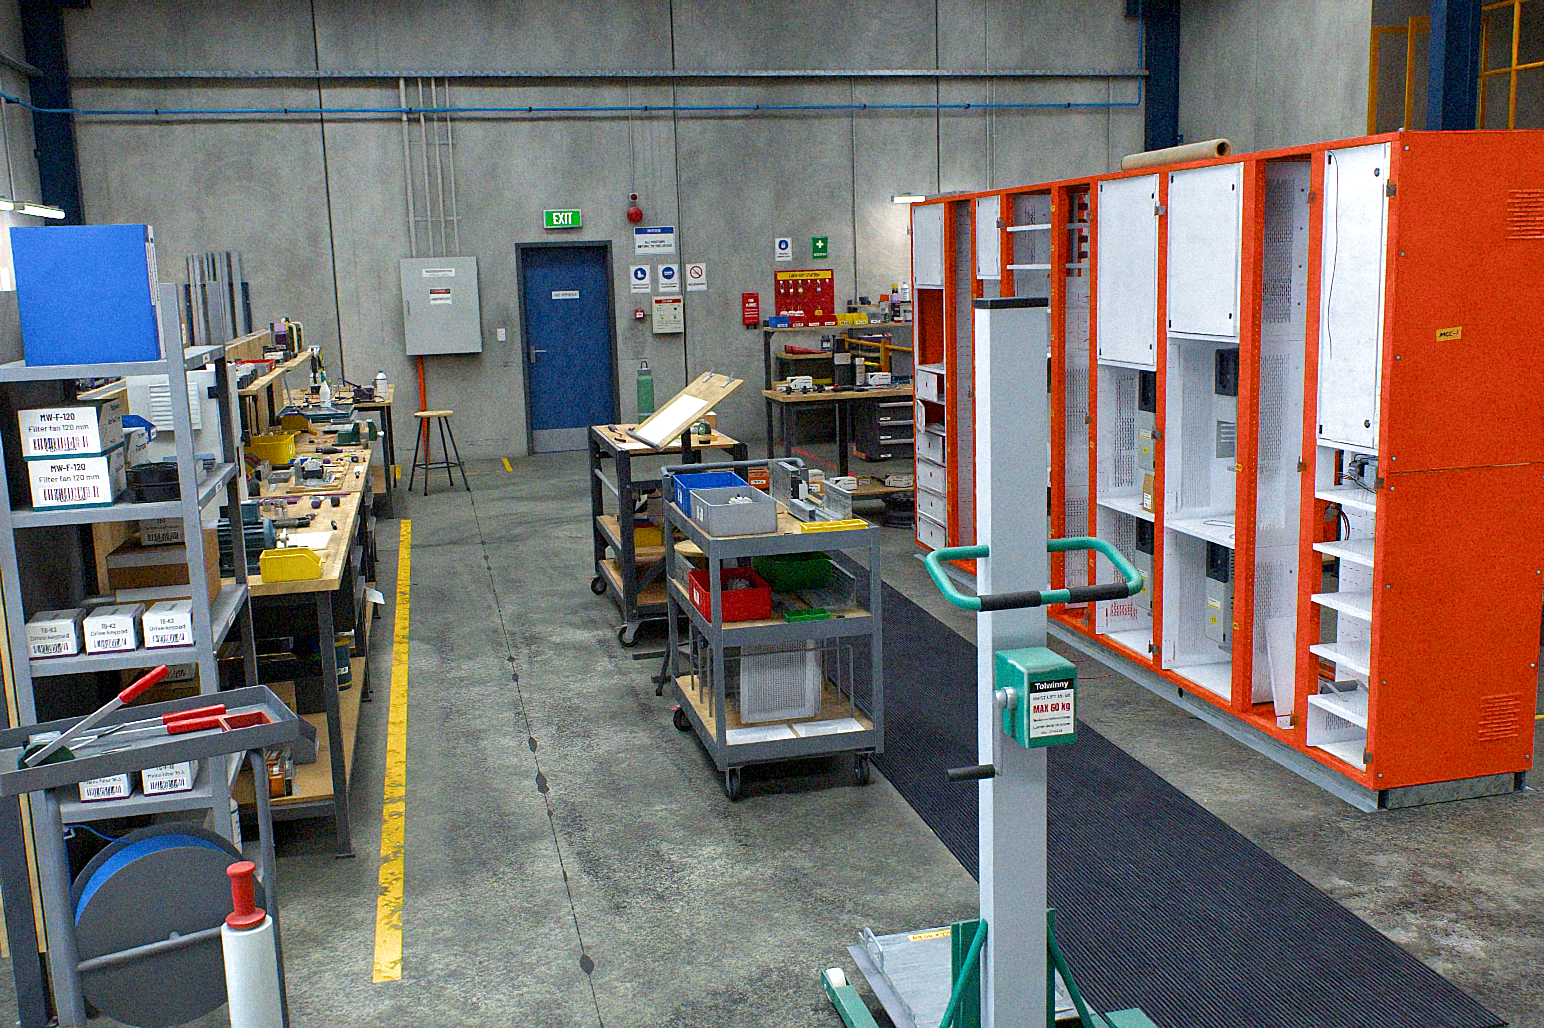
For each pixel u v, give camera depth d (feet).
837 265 47.828
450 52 43.898
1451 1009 11.159
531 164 44.988
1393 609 14.785
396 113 43.810
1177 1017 11.162
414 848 15.020
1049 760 16.921
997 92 48.185
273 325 27.197
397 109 43.523
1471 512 14.822
